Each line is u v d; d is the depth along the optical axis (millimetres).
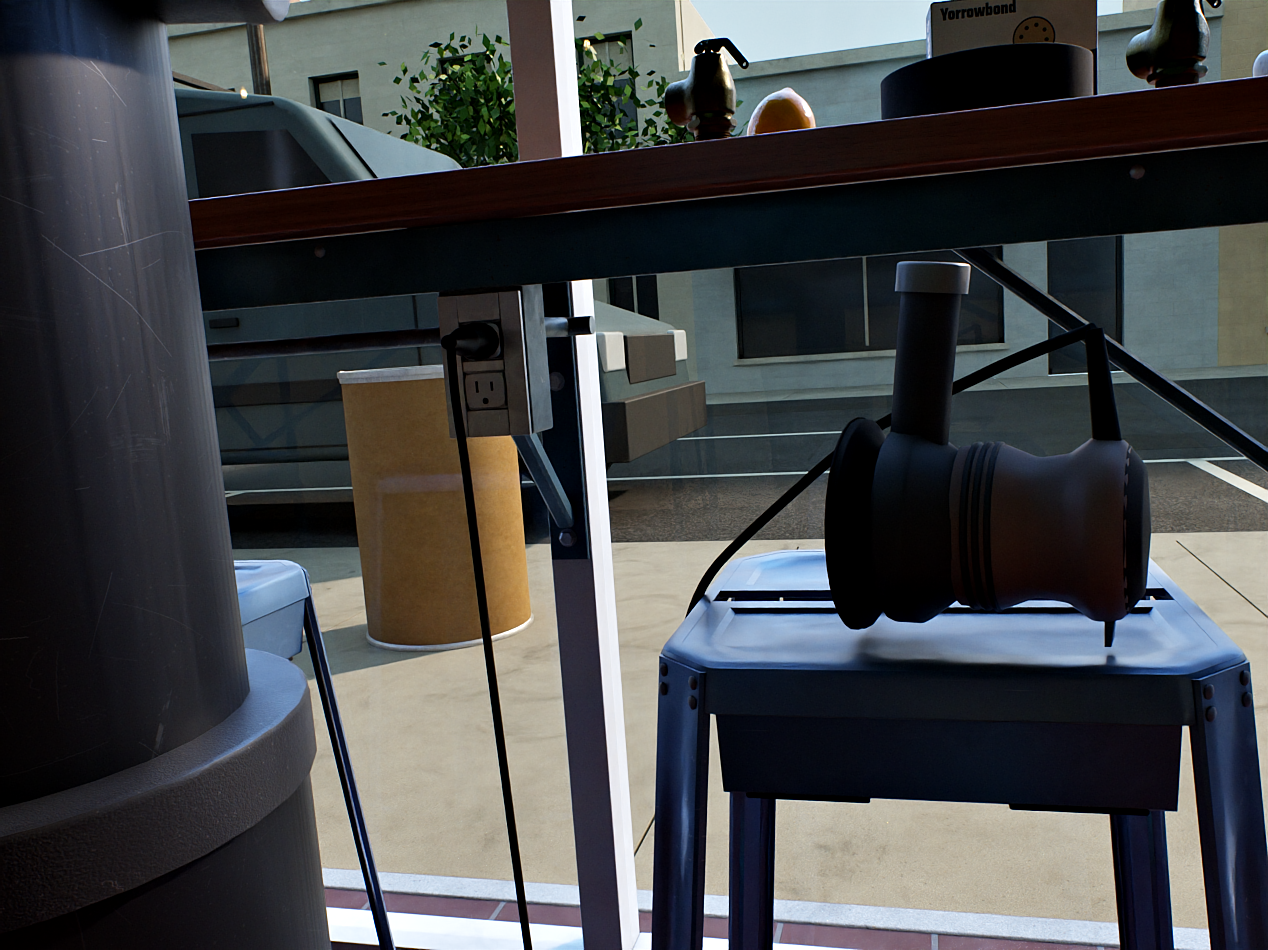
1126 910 860
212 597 209
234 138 5365
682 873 593
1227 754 518
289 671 241
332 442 5503
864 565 574
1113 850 849
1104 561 514
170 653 196
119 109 187
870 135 689
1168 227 694
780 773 575
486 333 812
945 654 561
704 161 717
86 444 180
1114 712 517
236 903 197
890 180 733
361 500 3397
